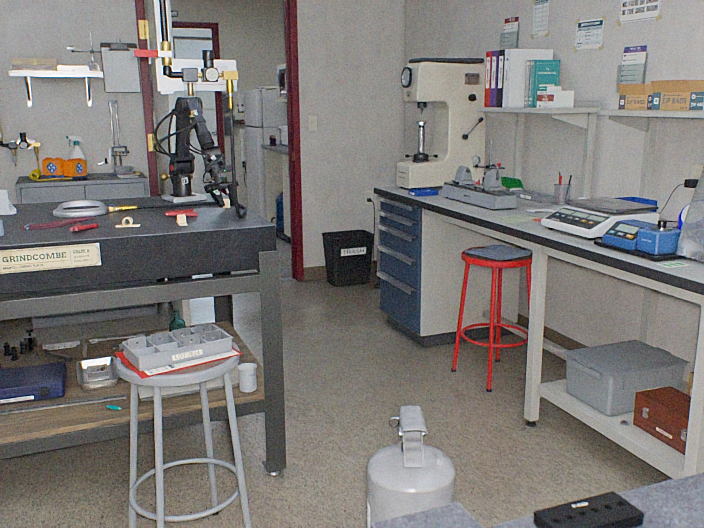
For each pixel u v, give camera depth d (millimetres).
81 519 2415
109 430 2387
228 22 7820
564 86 3694
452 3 4654
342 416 3152
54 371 2645
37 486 2621
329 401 3307
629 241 2429
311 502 2495
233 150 2365
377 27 5243
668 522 993
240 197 8290
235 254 2420
